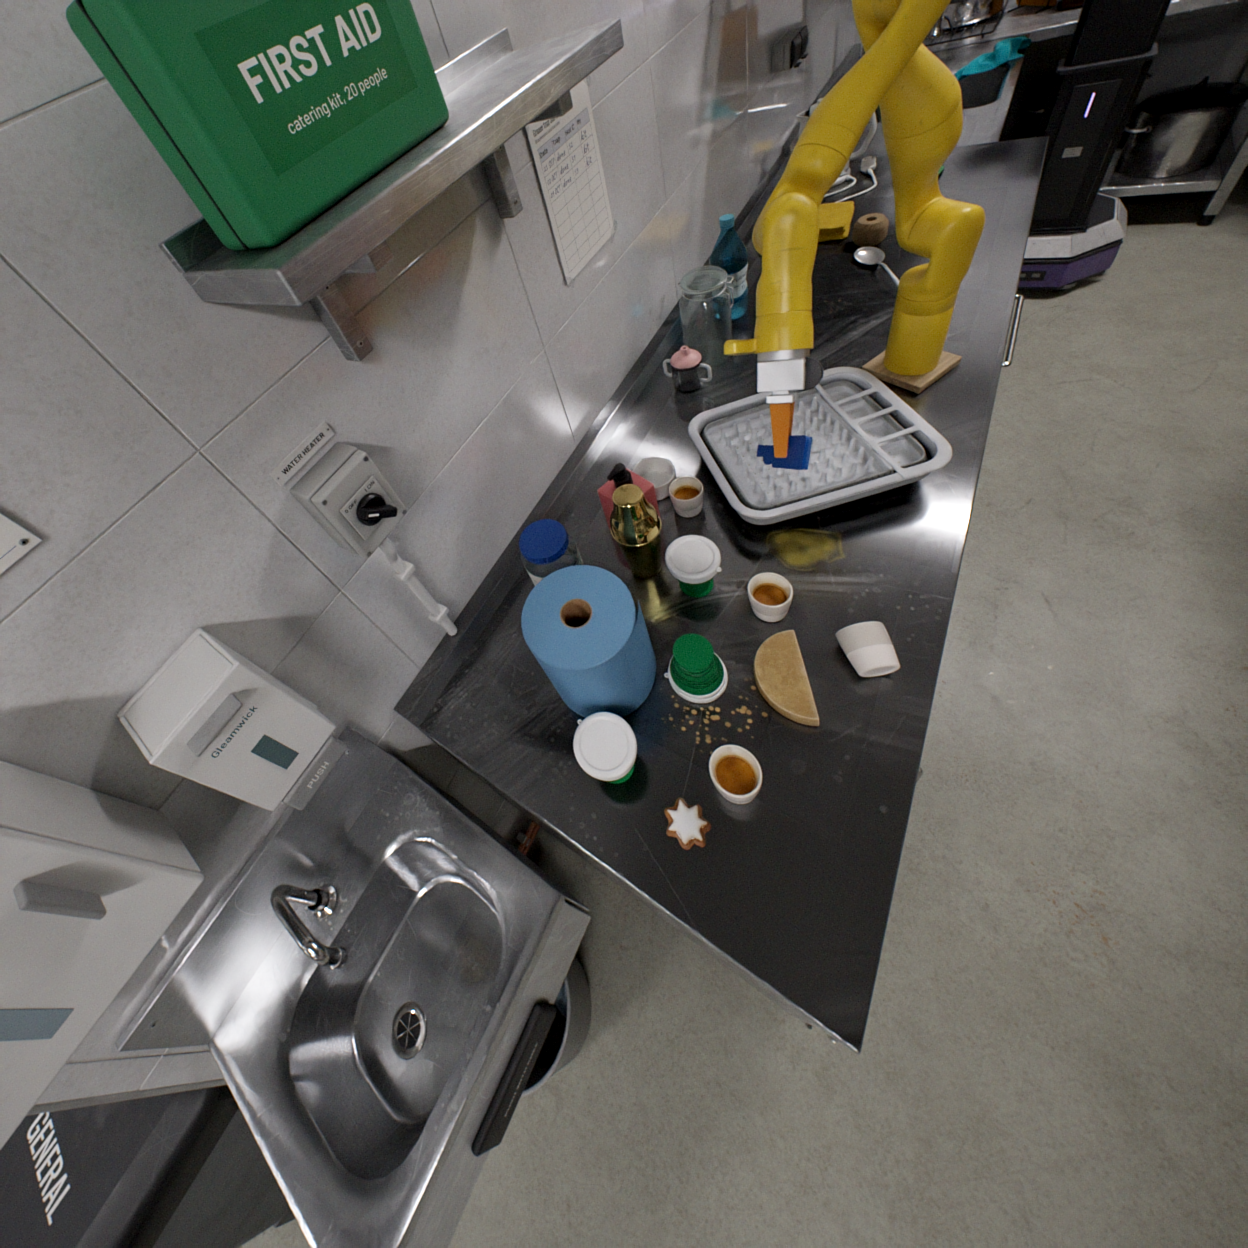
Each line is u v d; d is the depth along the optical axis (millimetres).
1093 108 1849
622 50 1039
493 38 765
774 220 700
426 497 892
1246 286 1968
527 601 819
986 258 1273
